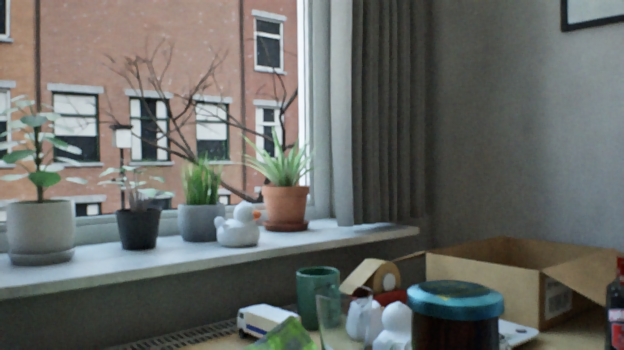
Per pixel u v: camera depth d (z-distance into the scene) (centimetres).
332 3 116.3
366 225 131.8
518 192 130.7
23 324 84.0
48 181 85.8
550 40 123.2
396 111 126.1
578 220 119.6
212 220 107.9
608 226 114.5
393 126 125.9
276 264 116.1
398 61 126.9
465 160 142.2
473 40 139.2
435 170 149.9
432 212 140.9
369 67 119.1
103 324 92.4
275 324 81.2
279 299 116.9
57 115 95.7
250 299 111.9
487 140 136.9
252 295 112.2
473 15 138.9
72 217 90.4
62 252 87.6
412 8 130.5
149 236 99.9
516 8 129.5
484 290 18.8
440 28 147.2
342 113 116.3
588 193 117.6
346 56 115.4
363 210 121.3
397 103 127.7
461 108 142.6
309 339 79.8
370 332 83.0
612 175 113.5
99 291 91.8
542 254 121.5
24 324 84.1
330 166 148.8
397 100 127.7
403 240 143.5
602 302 82.1
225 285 107.9
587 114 117.2
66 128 93.9
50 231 86.0
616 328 70.7
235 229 100.0
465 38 141.0
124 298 94.7
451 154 145.6
